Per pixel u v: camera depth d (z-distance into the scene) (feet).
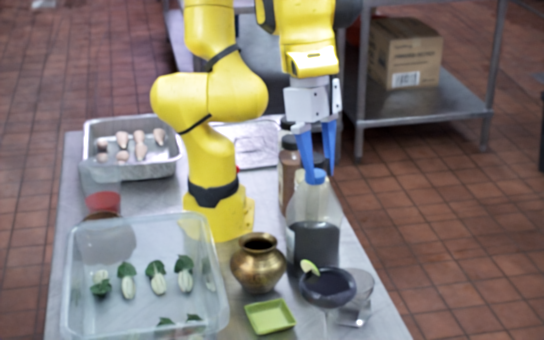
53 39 19.970
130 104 15.996
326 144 4.244
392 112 13.447
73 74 17.623
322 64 3.776
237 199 5.812
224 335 4.862
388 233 11.447
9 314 9.785
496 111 15.537
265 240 5.240
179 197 6.452
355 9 4.192
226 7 5.399
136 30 20.625
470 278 10.415
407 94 14.195
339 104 4.153
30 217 11.931
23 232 11.540
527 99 16.096
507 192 12.540
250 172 6.849
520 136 14.463
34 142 14.369
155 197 6.455
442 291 10.158
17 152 13.993
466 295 10.077
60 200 6.420
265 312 5.038
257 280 5.049
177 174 6.824
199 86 5.352
